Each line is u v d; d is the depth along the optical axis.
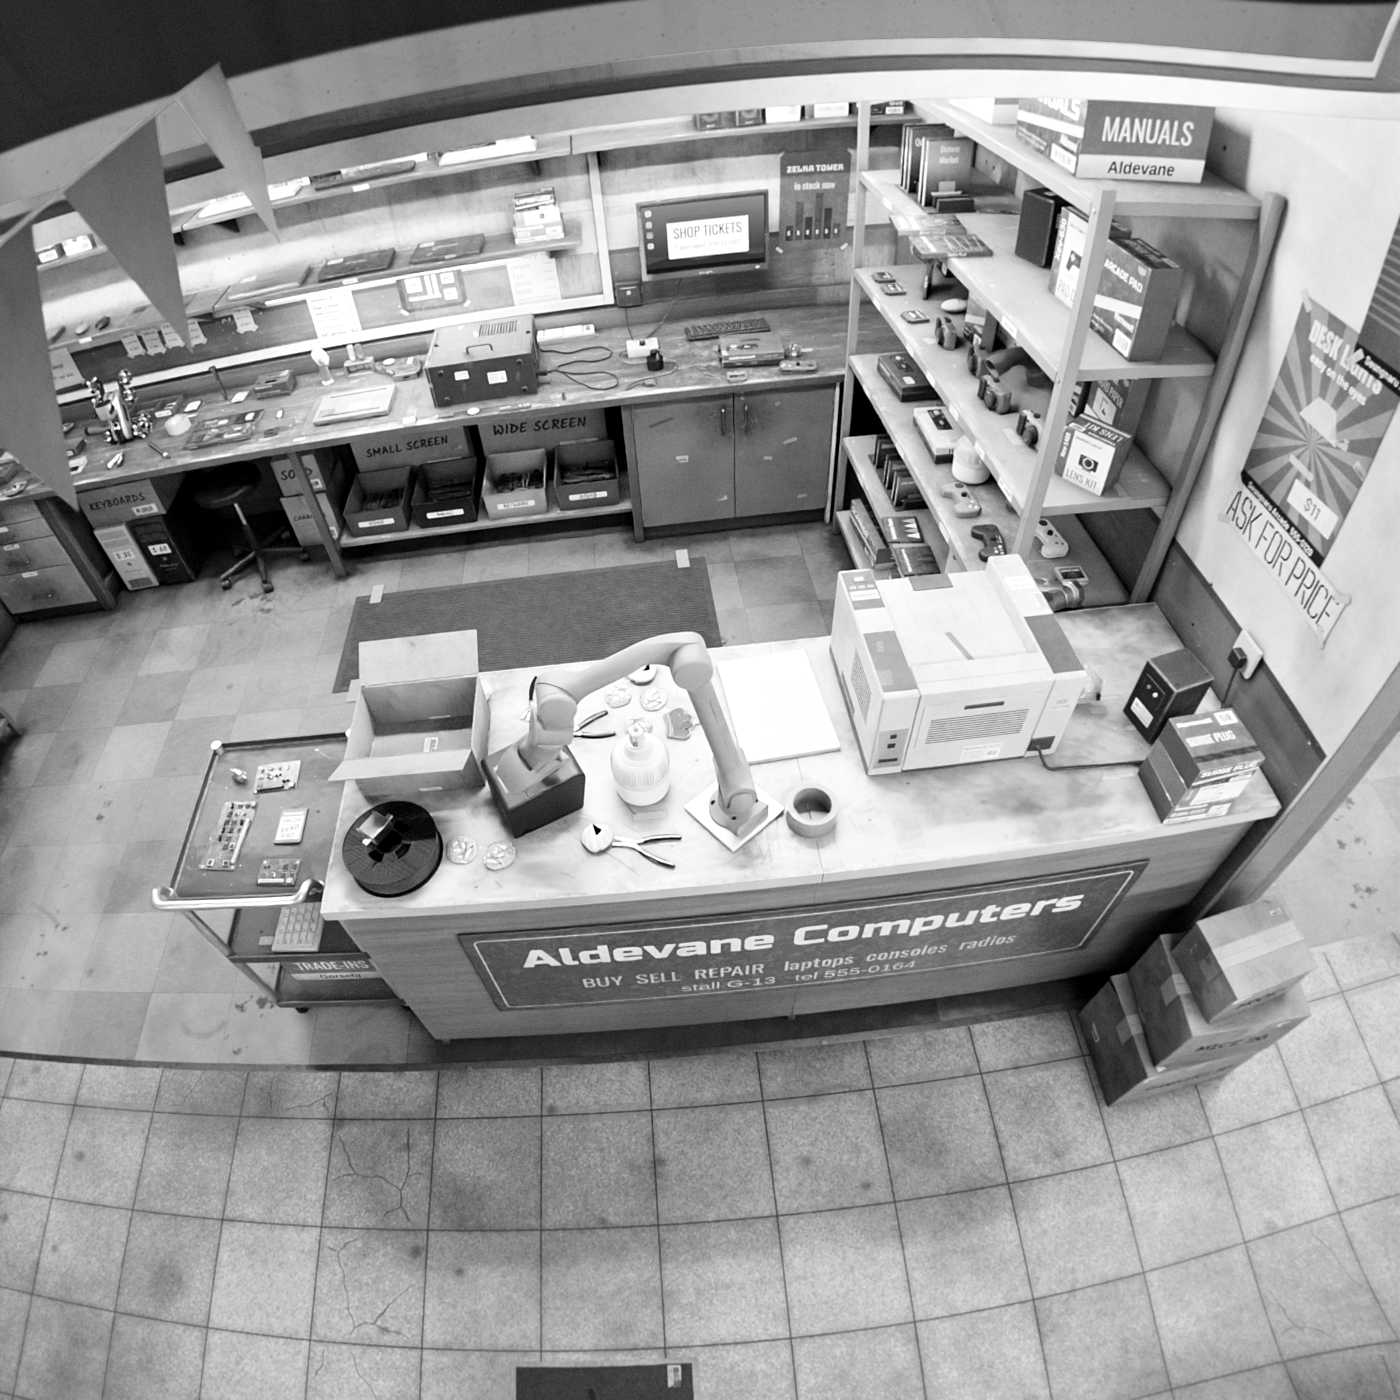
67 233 0.665
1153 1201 1.725
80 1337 1.769
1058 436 1.602
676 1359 1.684
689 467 3.502
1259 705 1.533
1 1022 2.478
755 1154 2.004
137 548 3.899
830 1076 2.115
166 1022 2.444
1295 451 1.337
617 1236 1.906
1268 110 0.581
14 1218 2.008
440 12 0.519
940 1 0.508
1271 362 1.362
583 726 1.871
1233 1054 1.700
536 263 3.492
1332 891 2.171
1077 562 2.117
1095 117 1.294
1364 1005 1.908
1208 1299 1.522
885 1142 1.972
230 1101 2.250
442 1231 1.956
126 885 2.829
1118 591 2.023
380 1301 1.841
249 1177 2.090
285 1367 1.729
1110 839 1.507
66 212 0.655
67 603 3.945
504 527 4.007
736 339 3.334
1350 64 0.502
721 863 1.591
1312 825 1.531
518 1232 1.938
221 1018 2.439
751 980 1.955
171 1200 2.051
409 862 1.619
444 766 1.624
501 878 1.631
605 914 1.700
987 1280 1.692
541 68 0.550
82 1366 1.712
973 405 2.087
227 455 3.366
